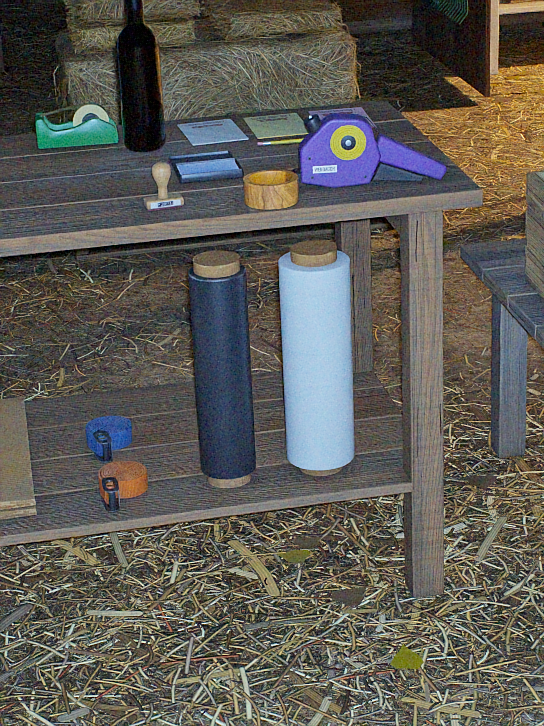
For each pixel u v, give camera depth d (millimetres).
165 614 3080
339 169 2799
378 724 2742
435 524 3038
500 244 3475
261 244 4915
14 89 6784
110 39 5077
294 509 3428
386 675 2869
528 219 3212
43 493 3021
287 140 3069
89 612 3098
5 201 2829
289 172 2773
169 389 3415
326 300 2881
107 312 4481
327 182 2807
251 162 2975
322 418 2966
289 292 2892
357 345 3428
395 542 3286
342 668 2895
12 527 2909
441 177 2823
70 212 2759
